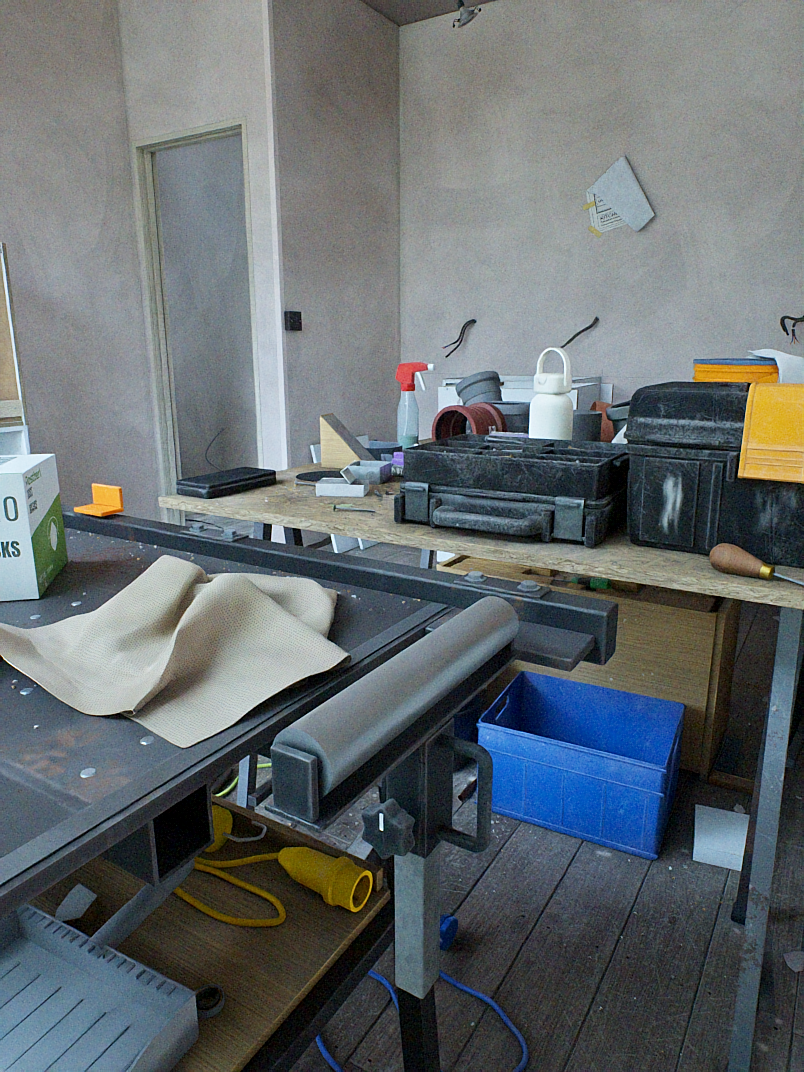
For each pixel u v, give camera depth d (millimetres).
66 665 589
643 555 949
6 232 3178
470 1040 1120
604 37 3334
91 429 3656
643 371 3556
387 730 431
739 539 918
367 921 788
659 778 1455
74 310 3496
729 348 3335
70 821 397
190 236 4912
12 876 356
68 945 716
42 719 509
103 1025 656
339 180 3582
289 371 3450
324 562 805
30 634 648
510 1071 1070
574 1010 1168
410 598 748
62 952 724
